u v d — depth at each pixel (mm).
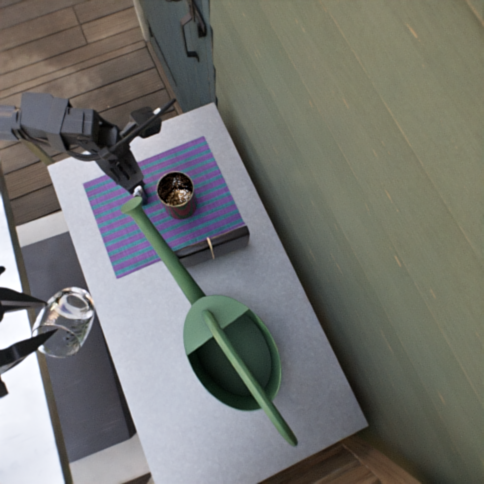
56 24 2105
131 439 1443
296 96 547
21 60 2044
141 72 2040
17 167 1885
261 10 548
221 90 971
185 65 1317
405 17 294
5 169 1882
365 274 572
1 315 338
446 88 283
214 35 835
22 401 742
